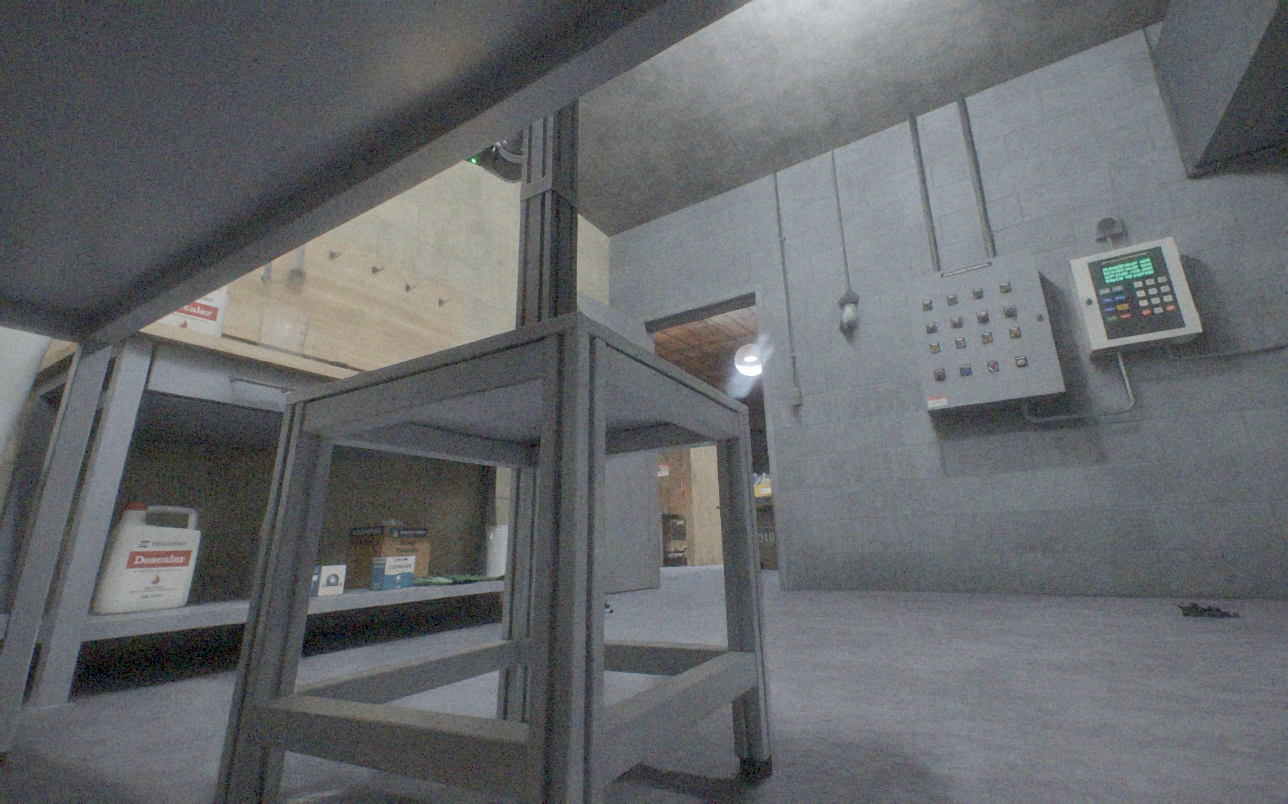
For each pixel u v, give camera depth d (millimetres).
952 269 3061
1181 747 730
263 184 648
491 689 1152
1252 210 2670
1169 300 2622
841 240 3659
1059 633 1609
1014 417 2956
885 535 3142
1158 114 2947
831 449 3402
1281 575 2361
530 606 902
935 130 3528
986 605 2333
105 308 936
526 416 754
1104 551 2657
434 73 508
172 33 464
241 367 1597
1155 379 2705
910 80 3328
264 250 718
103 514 1310
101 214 693
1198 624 1723
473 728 434
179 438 1906
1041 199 3131
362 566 2280
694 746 771
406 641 1905
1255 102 2367
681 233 4395
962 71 3286
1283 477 2421
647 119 3523
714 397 700
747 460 774
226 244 743
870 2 2847
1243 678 1068
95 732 993
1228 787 611
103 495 1315
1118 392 2764
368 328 2687
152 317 896
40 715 1130
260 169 624
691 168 3981
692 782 656
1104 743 750
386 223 2899
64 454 924
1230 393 2564
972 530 2938
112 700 1246
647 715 463
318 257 2539
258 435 1911
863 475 3273
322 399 630
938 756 714
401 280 2892
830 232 3735
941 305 3047
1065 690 1010
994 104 3381
